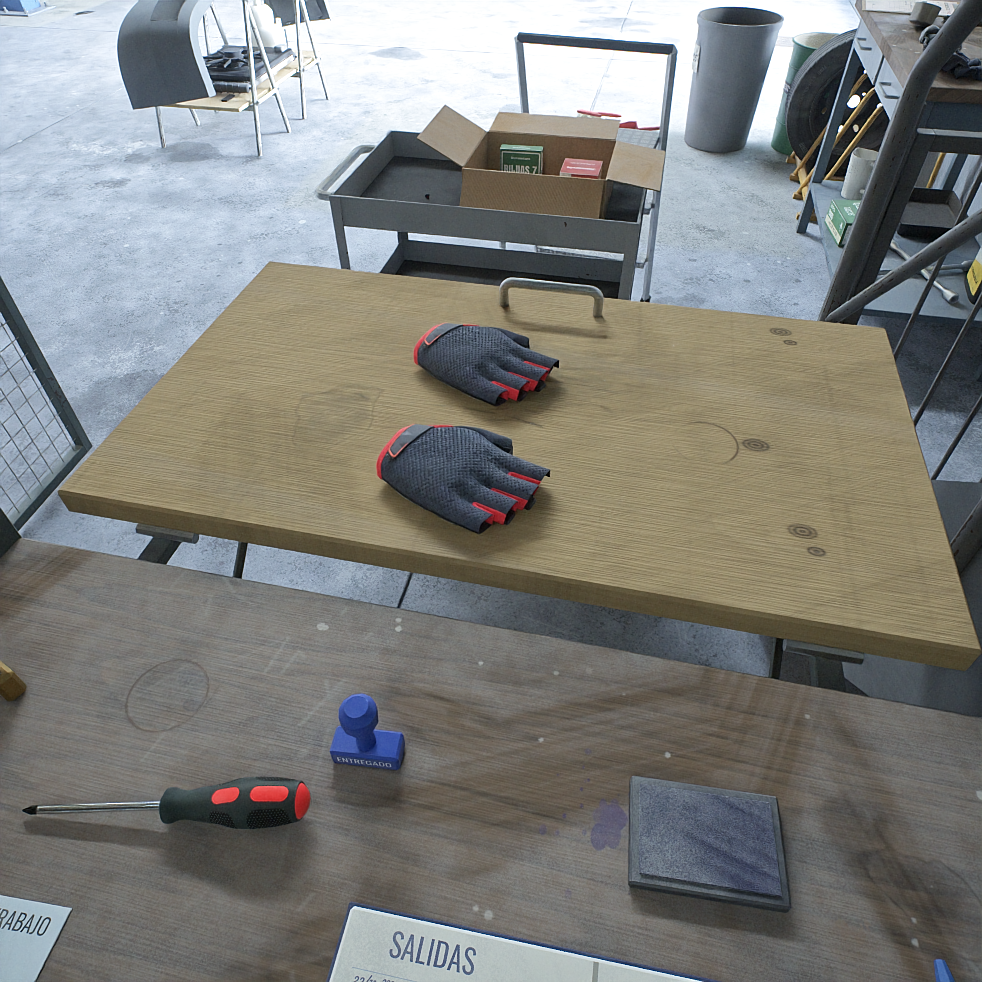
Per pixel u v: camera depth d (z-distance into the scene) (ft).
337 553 2.115
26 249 10.212
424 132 5.154
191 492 2.214
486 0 21.342
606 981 1.335
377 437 2.393
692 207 11.071
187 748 1.722
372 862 1.538
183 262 9.911
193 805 1.554
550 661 1.885
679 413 2.473
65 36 18.648
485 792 1.643
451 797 1.635
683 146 12.886
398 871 1.526
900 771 1.672
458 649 1.912
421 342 2.636
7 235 10.530
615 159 5.222
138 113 14.329
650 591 1.935
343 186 5.344
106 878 1.519
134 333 8.650
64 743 1.732
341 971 1.349
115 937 1.442
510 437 2.389
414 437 2.227
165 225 10.734
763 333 2.823
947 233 2.965
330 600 2.028
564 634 5.586
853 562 2.002
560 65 16.523
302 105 13.868
